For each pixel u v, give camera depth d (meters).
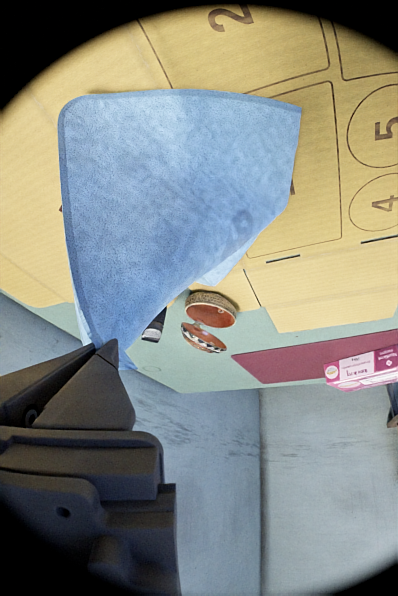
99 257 0.127
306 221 0.238
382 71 0.133
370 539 1.163
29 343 0.403
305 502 1.365
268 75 0.143
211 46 0.130
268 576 1.214
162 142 0.162
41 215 0.233
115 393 0.067
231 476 1.099
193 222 0.159
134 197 0.148
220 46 0.130
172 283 0.149
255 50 0.131
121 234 0.137
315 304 0.354
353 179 0.200
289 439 1.569
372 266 0.286
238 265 0.291
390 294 0.330
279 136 0.169
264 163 0.185
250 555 1.139
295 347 0.478
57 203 0.222
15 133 0.165
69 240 0.120
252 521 1.249
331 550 1.196
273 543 1.302
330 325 0.403
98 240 0.129
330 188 0.208
